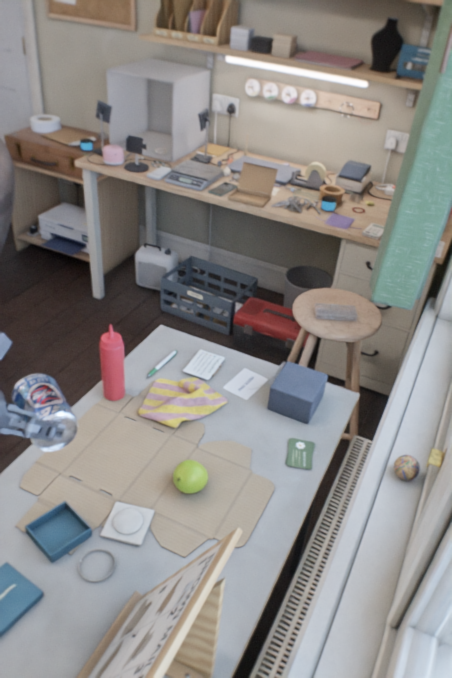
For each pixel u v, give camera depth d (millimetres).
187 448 1303
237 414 1408
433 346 1502
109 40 3017
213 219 3316
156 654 669
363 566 971
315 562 1173
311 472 1280
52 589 1018
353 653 853
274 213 2407
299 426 1392
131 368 1516
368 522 1044
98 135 3141
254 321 2789
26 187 3394
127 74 2830
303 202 2523
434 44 1348
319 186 2622
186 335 1653
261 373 1542
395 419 1267
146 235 3474
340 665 838
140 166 2671
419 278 1567
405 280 1579
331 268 3155
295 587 1132
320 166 2583
